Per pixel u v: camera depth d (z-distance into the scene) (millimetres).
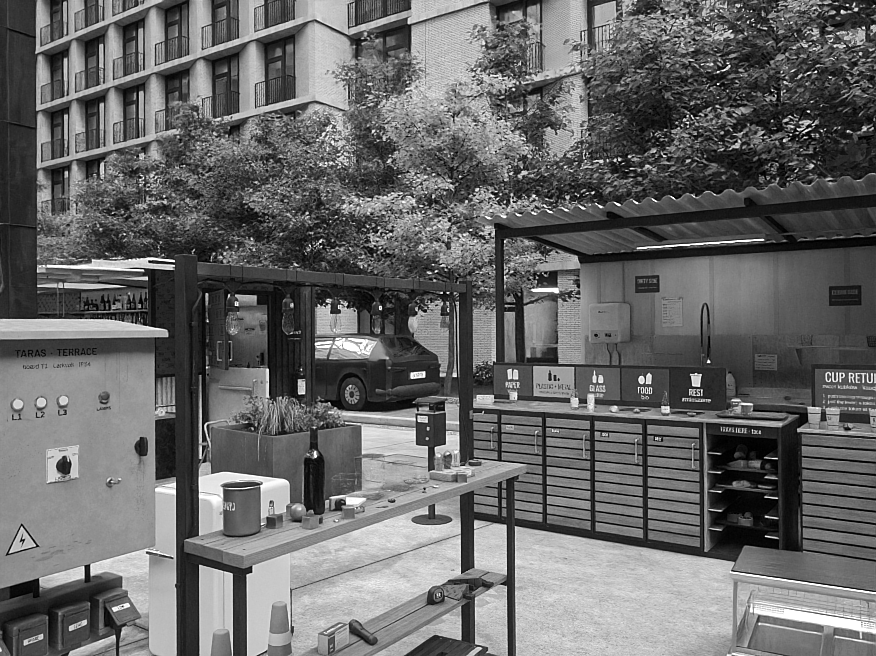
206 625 3440
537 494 5854
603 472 5555
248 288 9588
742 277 7365
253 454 6560
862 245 6753
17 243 1855
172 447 7245
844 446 4698
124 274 8267
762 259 7261
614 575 4798
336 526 2432
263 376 8425
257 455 6519
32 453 1652
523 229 6647
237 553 2138
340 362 14631
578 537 5671
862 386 5103
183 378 2295
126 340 1840
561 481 5736
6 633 1728
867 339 6581
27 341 1645
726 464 5398
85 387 1753
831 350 6918
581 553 5269
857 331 6802
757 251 7258
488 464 3503
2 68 1853
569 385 6330
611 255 8299
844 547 4699
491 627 3979
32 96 1888
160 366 8525
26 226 1871
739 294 7381
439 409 6279
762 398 7134
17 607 1765
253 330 11189
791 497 5165
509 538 3487
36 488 1659
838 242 6862
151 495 1893
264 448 6447
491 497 6093
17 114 1858
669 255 7744
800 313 7070
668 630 3924
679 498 5224
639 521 5387
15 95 1854
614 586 4594
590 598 4394
